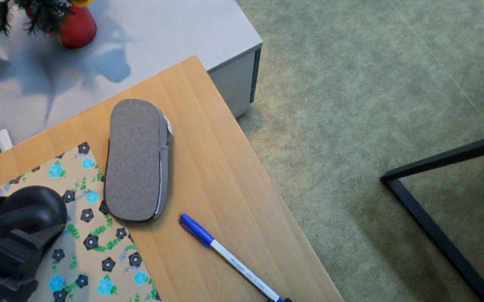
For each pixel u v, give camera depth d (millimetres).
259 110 1153
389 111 1149
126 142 283
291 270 300
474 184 1078
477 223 1045
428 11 1256
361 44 1220
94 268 301
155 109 279
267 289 288
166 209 315
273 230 309
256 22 1248
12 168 327
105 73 698
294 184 1084
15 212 280
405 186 1078
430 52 1209
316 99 1163
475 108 1149
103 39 719
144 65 702
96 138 335
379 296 991
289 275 299
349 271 1010
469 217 1050
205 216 313
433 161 788
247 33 720
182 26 726
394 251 1025
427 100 1159
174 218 313
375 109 1151
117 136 283
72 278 299
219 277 299
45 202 294
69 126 338
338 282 1002
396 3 1266
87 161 328
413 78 1182
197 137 334
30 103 681
